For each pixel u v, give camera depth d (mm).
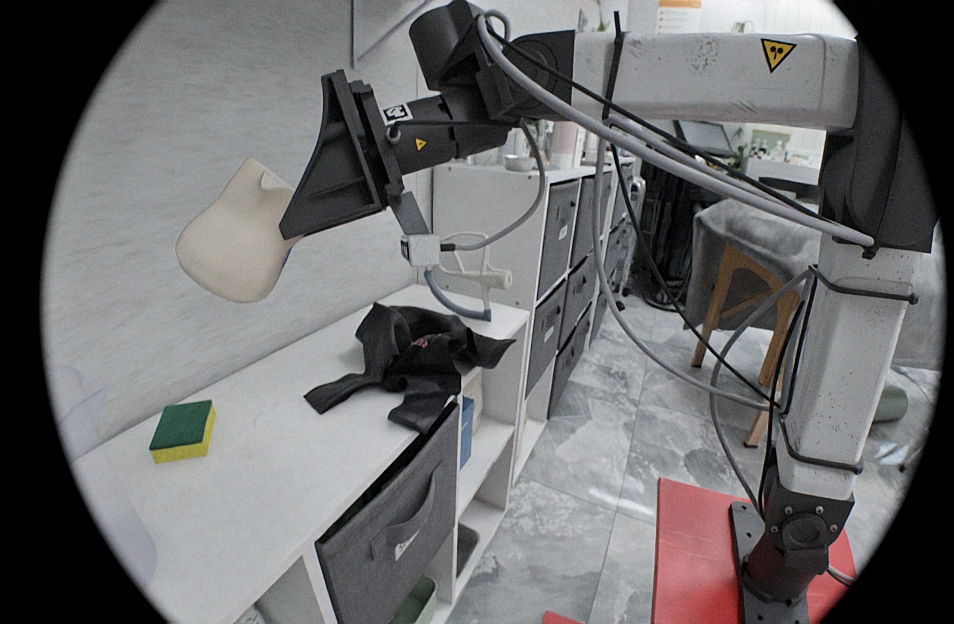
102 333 386
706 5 2432
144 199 402
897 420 1492
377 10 647
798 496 276
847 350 241
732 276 1737
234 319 547
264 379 550
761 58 216
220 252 275
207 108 442
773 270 1203
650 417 1498
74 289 348
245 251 284
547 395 1364
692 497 450
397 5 686
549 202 848
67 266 336
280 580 395
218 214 278
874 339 230
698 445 1360
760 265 1365
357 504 650
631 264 2906
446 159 340
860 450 251
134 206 393
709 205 2445
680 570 363
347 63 623
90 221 351
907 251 199
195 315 491
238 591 279
